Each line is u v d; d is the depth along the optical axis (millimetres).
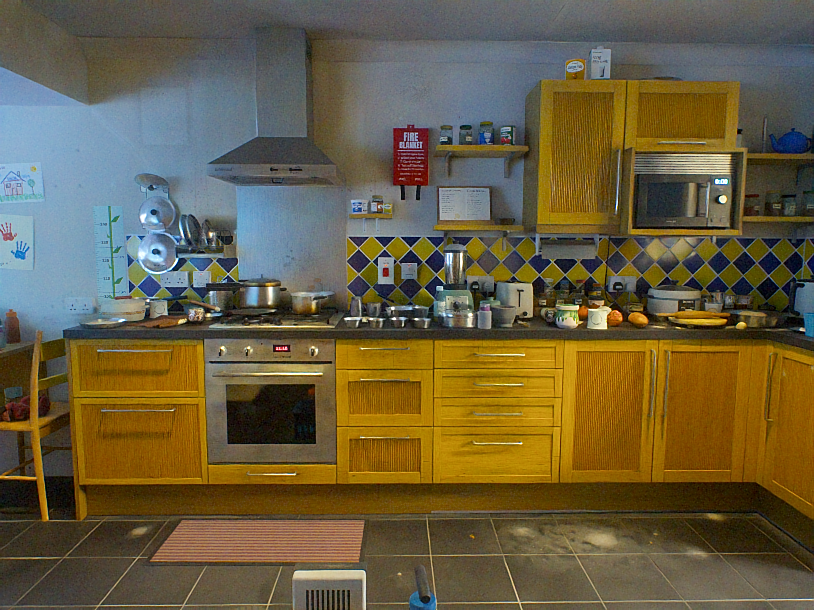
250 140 2712
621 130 2684
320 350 2494
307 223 3020
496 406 2543
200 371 2494
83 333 2453
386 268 3002
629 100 2669
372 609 1954
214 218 3018
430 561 2250
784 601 2007
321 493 2624
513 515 2633
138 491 2606
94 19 2608
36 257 3023
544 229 2733
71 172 2977
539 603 1990
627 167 2653
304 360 2498
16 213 2995
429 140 2993
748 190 3056
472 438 2558
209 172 2513
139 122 2955
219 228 3024
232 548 2328
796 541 2413
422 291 3075
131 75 2927
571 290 3091
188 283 3031
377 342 2495
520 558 2273
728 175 2645
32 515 2613
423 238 3044
